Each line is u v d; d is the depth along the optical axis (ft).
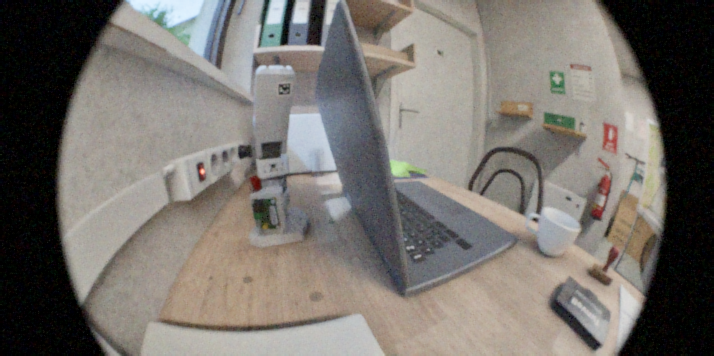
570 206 2.153
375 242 0.741
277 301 0.466
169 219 0.461
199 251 0.601
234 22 1.293
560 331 0.181
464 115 4.517
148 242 0.298
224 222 0.885
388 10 1.980
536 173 3.256
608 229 2.467
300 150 1.839
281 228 0.725
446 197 1.228
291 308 0.450
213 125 0.943
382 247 0.602
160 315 0.218
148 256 0.279
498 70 3.615
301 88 2.725
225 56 1.478
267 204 0.653
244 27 1.400
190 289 0.391
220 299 0.408
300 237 0.798
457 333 0.353
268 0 1.383
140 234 0.262
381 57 2.098
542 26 1.483
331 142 1.043
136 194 0.240
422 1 2.612
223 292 0.440
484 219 0.896
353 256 0.721
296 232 0.784
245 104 1.696
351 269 0.646
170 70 0.345
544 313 0.289
